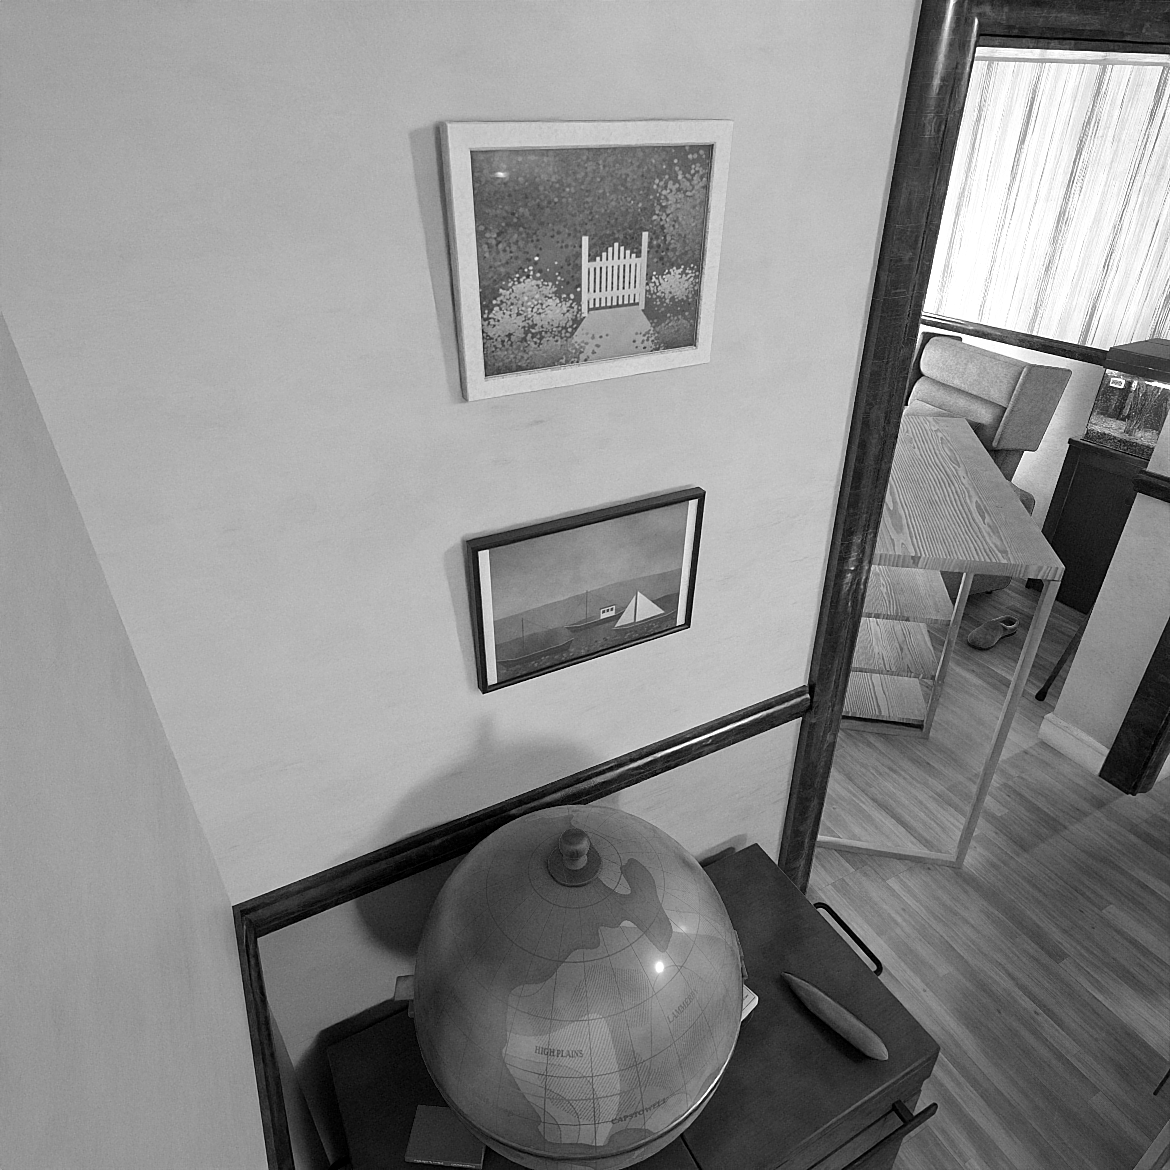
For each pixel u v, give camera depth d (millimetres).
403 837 1049
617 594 1011
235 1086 670
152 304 643
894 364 1053
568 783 1143
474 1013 789
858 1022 1100
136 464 691
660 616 1073
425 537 860
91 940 397
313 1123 1217
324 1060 1180
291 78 619
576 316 810
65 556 581
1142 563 2218
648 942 803
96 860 444
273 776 907
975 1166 1564
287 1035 1116
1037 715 2753
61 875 379
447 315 762
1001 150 3475
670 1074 780
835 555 1194
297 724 891
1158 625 2222
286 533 784
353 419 764
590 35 709
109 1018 392
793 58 812
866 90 870
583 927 798
